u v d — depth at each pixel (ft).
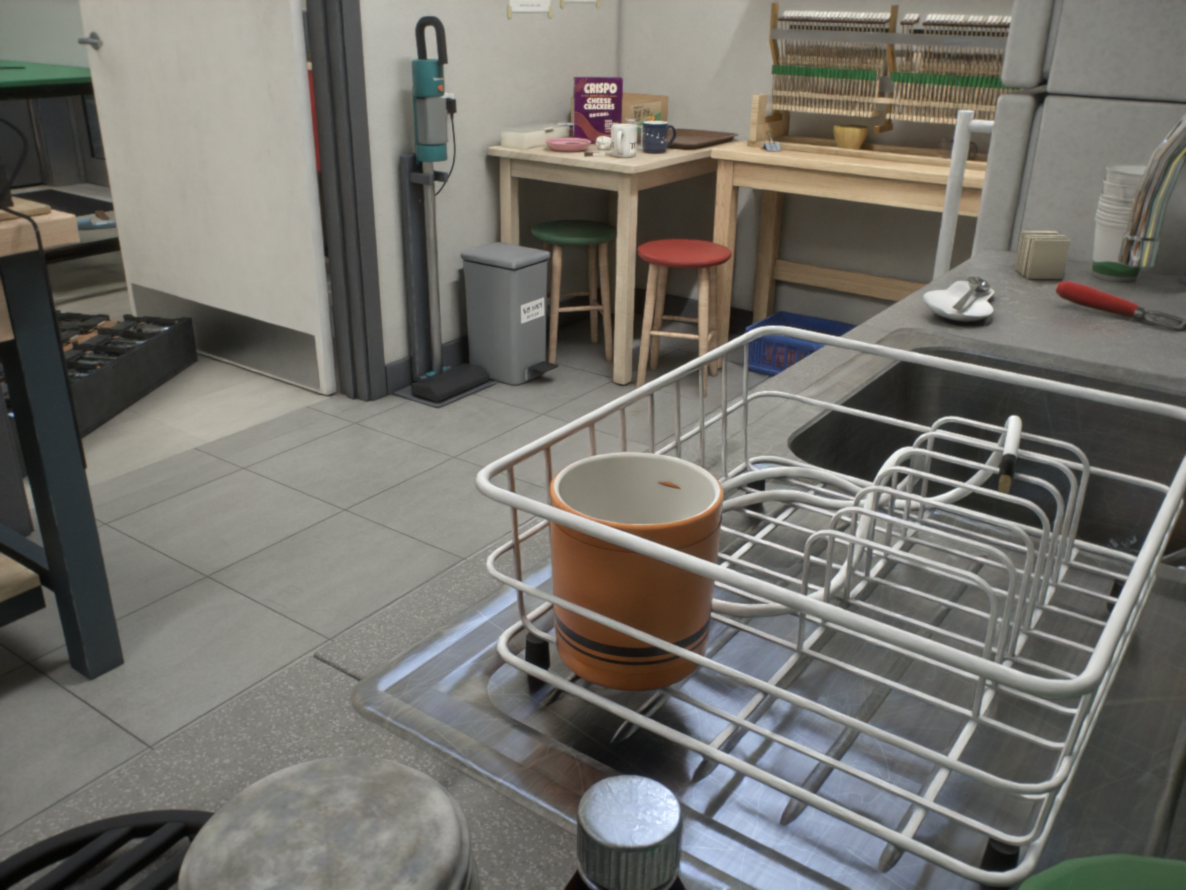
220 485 8.827
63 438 5.796
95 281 14.760
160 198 11.353
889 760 1.611
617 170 10.196
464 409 10.497
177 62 10.419
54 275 15.026
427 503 8.577
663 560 1.402
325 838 0.869
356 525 8.209
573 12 11.785
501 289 10.751
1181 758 1.612
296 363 10.859
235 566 7.605
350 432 9.914
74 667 6.414
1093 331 3.650
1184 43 4.213
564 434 1.776
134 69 10.878
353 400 10.679
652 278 10.611
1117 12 4.315
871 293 11.576
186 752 1.585
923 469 2.119
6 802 5.390
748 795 1.537
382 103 9.828
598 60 12.383
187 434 9.812
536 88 11.589
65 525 5.937
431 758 1.581
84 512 6.014
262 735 1.623
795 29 10.469
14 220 5.222
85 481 5.970
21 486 7.869
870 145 10.820
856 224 11.591
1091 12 4.369
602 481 1.719
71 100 21.224
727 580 1.348
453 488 8.841
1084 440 3.278
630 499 1.744
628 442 9.794
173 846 1.412
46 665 6.472
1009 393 3.376
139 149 11.289
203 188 10.838
